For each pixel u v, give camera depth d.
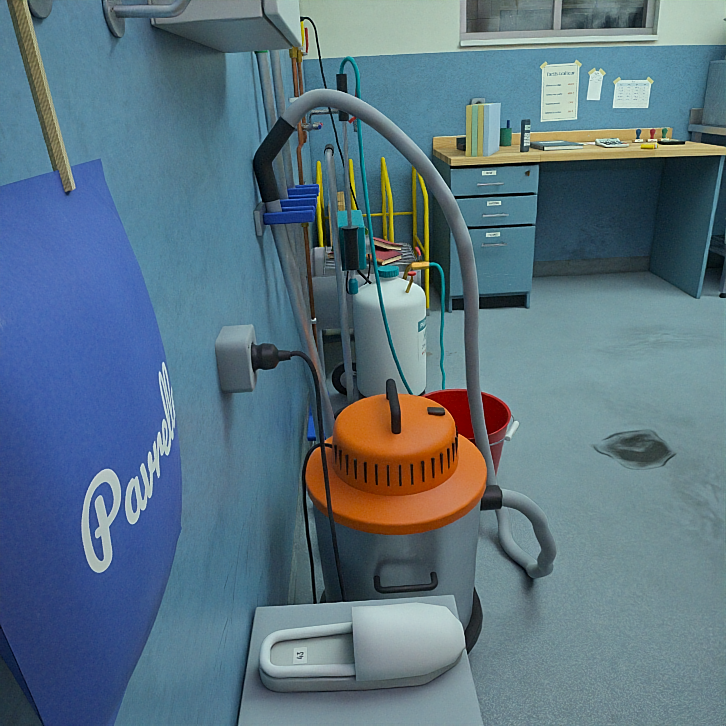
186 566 0.583
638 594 1.371
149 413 0.282
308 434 1.687
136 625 0.270
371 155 3.364
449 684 0.758
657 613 1.317
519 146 3.240
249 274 1.066
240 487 0.872
